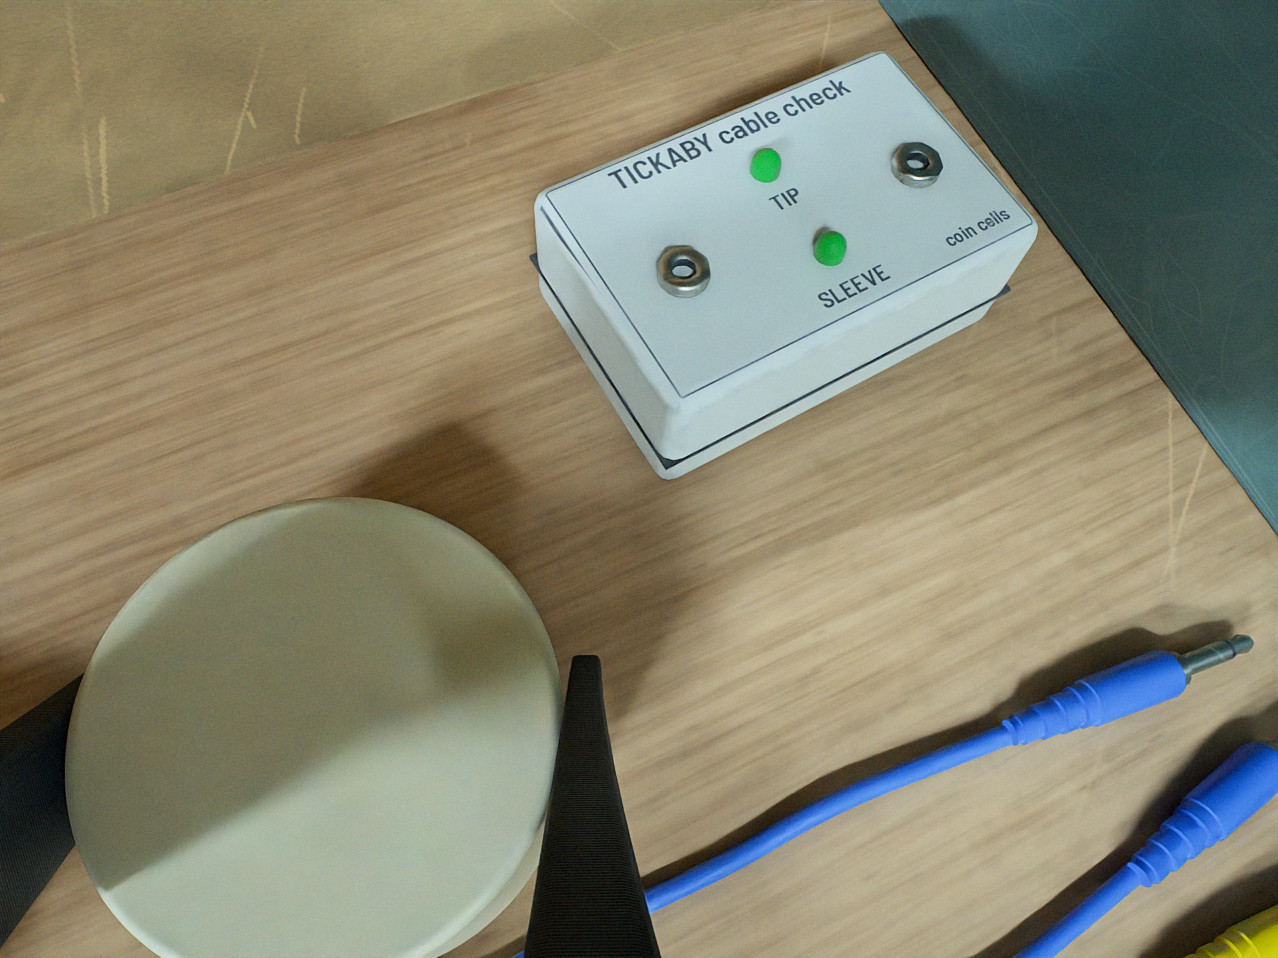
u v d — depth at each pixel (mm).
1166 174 164
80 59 156
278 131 186
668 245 151
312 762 116
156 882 110
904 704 157
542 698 120
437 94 196
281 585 124
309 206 188
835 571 165
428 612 124
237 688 118
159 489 164
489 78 198
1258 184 149
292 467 167
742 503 169
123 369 172
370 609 123
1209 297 166
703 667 157
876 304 150
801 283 150
